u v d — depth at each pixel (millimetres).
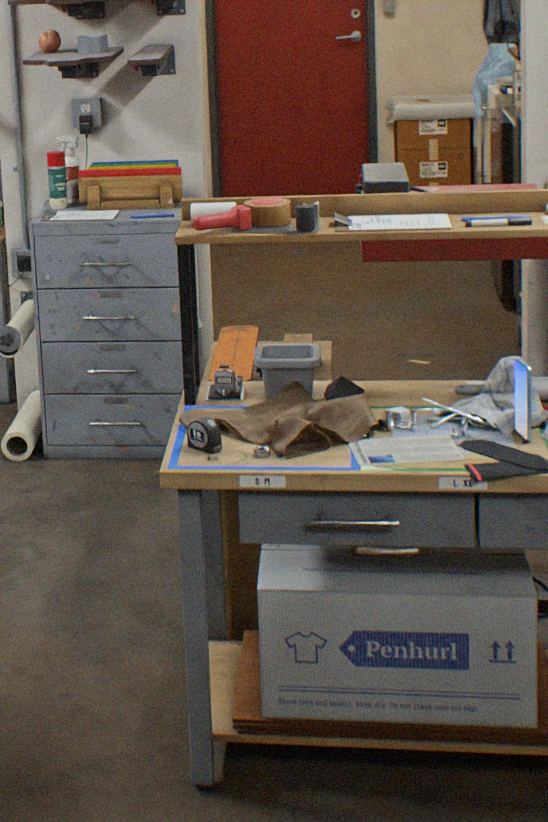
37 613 4177
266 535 3153
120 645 3966
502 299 6818
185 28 5425
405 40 9222
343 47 9399
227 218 3426
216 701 3444
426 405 3419
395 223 3409
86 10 5227
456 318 6748
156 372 5220
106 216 5204
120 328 5213
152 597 4229
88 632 4049
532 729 3190
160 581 4325
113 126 5544
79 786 3342
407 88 9277
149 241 5133
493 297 7050
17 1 5039
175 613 4125
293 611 3238
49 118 5582
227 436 3304
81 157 5589
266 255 8161
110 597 4245
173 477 3123
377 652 3222
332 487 3064
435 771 3311
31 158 5625
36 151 5616
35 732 3573
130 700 3689
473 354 6218
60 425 5324
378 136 9366
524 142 5336
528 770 3293
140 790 3312
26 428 5372
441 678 3207
